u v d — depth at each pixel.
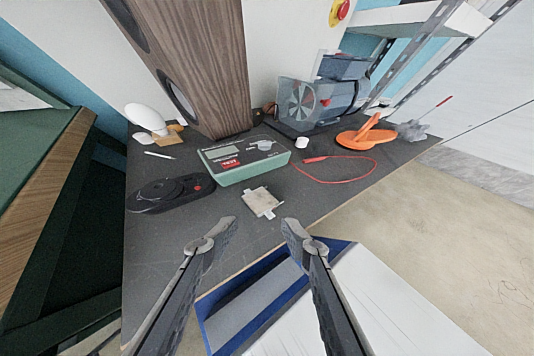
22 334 0.114
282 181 0.234
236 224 0.086
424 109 1.221
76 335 0.165
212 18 0.153
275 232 0.168
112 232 0.271
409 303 0.125
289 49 0.387
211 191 0.200
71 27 0.207
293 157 0.288
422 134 0.340
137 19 0.134
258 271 0.536
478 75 0.926
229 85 0.227
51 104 0.304
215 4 0.147
